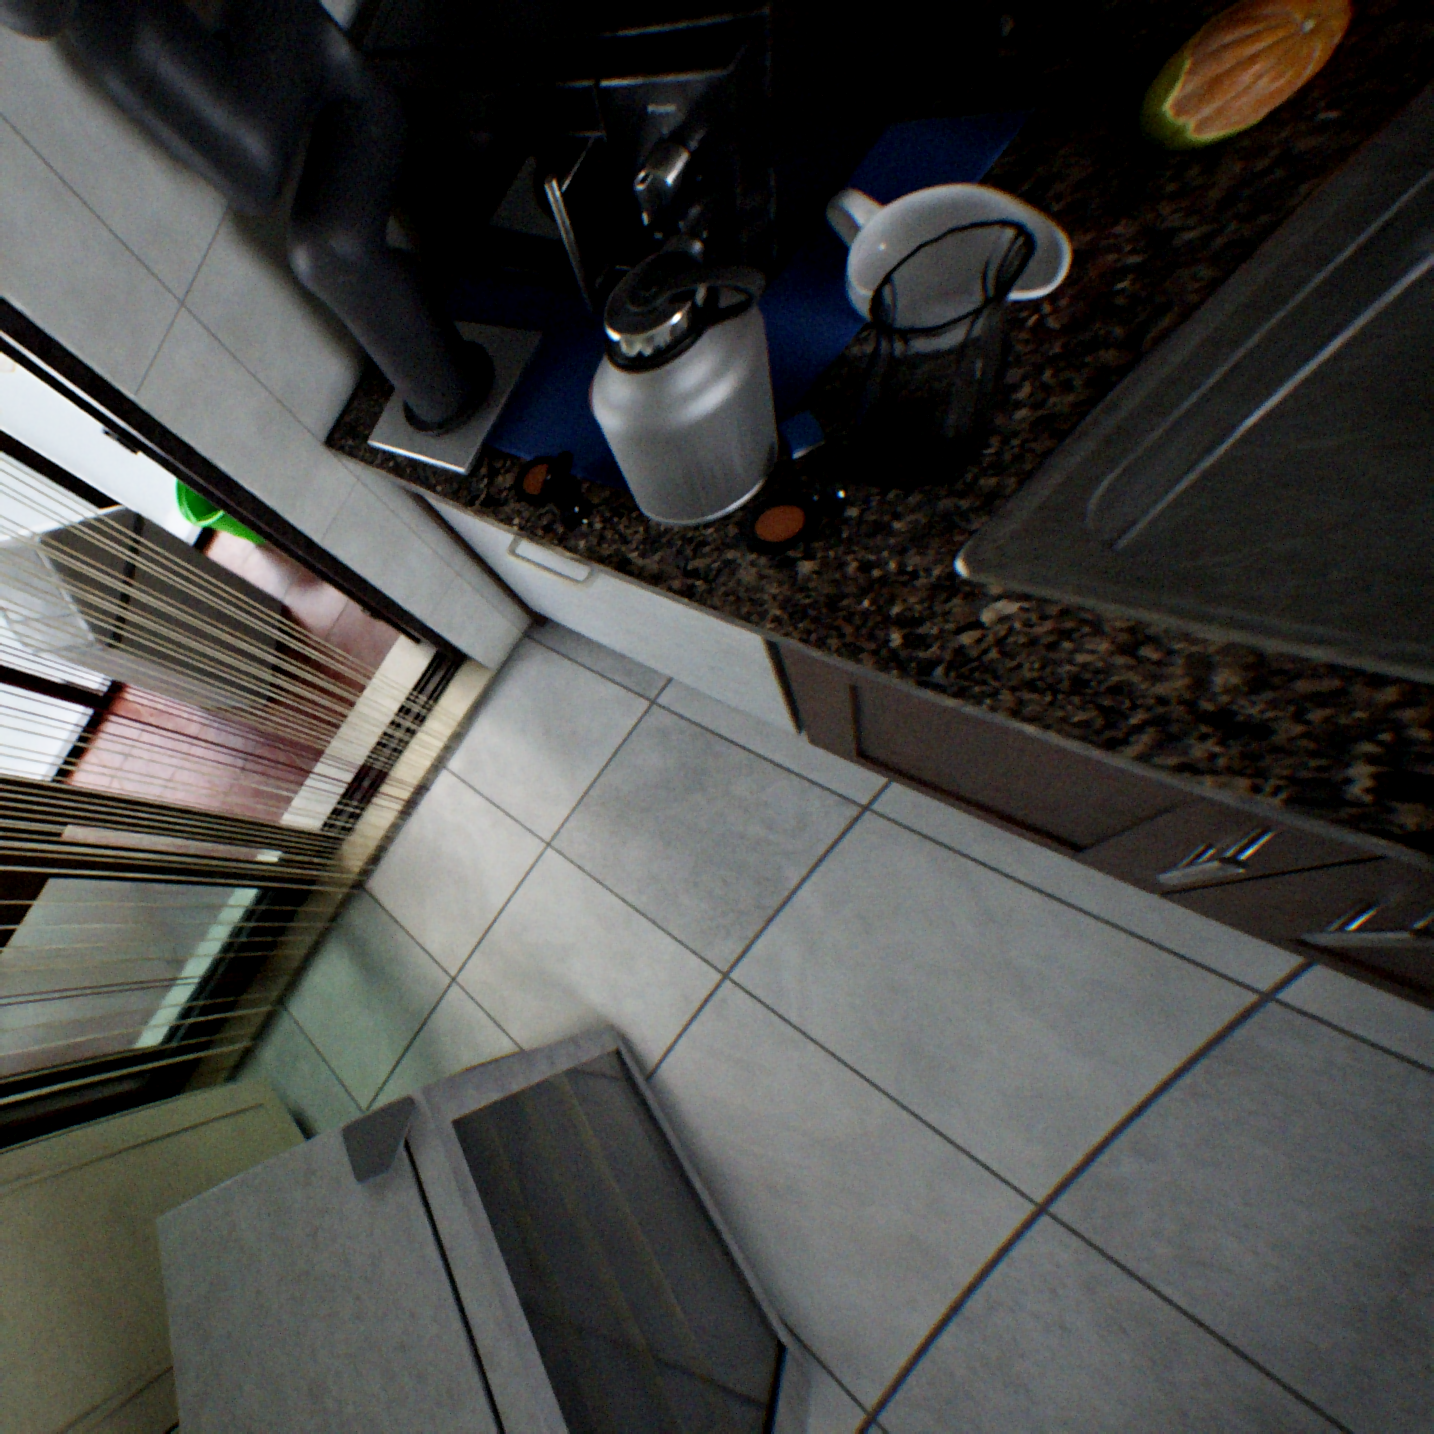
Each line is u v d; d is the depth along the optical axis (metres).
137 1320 1.215
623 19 0.647
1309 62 0.606
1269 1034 1.137
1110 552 0.603
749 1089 1.382
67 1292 1.191
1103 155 0.680
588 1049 1.317
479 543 1.351
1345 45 0.632
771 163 0.671
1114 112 0.686
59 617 1.795
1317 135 0.624
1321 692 0.544
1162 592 0.585
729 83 0.593
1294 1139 1.115
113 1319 1.197
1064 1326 1.170
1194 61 0.618
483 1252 0.776
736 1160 1.373
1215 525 0.714
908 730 0.961
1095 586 0.601
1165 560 0.721
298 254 0.747
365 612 1.832
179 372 0.929
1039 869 1.261
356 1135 0.863
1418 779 0.521
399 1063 1.756
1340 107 0.623
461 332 0.991
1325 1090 1.112
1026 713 0.602
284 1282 0.885
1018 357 0.667
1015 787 0.963
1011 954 1.255
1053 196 0.689
